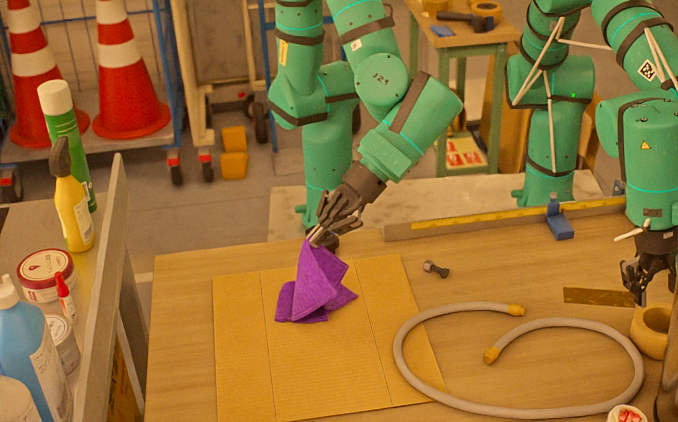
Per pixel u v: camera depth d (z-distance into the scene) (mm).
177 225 3253
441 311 1552
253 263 1728
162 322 1582
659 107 1215
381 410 1370
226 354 1494
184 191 3463
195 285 1674
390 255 1722
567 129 1937
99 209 1839
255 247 1775
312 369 1452
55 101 1648
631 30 1388
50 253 1617
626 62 1397
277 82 1833
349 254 1739
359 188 1435
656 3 5103
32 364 1179
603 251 1705
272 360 1476
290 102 1821
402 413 1363
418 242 1763
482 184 2222
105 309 1462
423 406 1373
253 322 1564
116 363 1932
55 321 1408
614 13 1416
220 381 1437
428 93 1418
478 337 1508
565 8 1556
